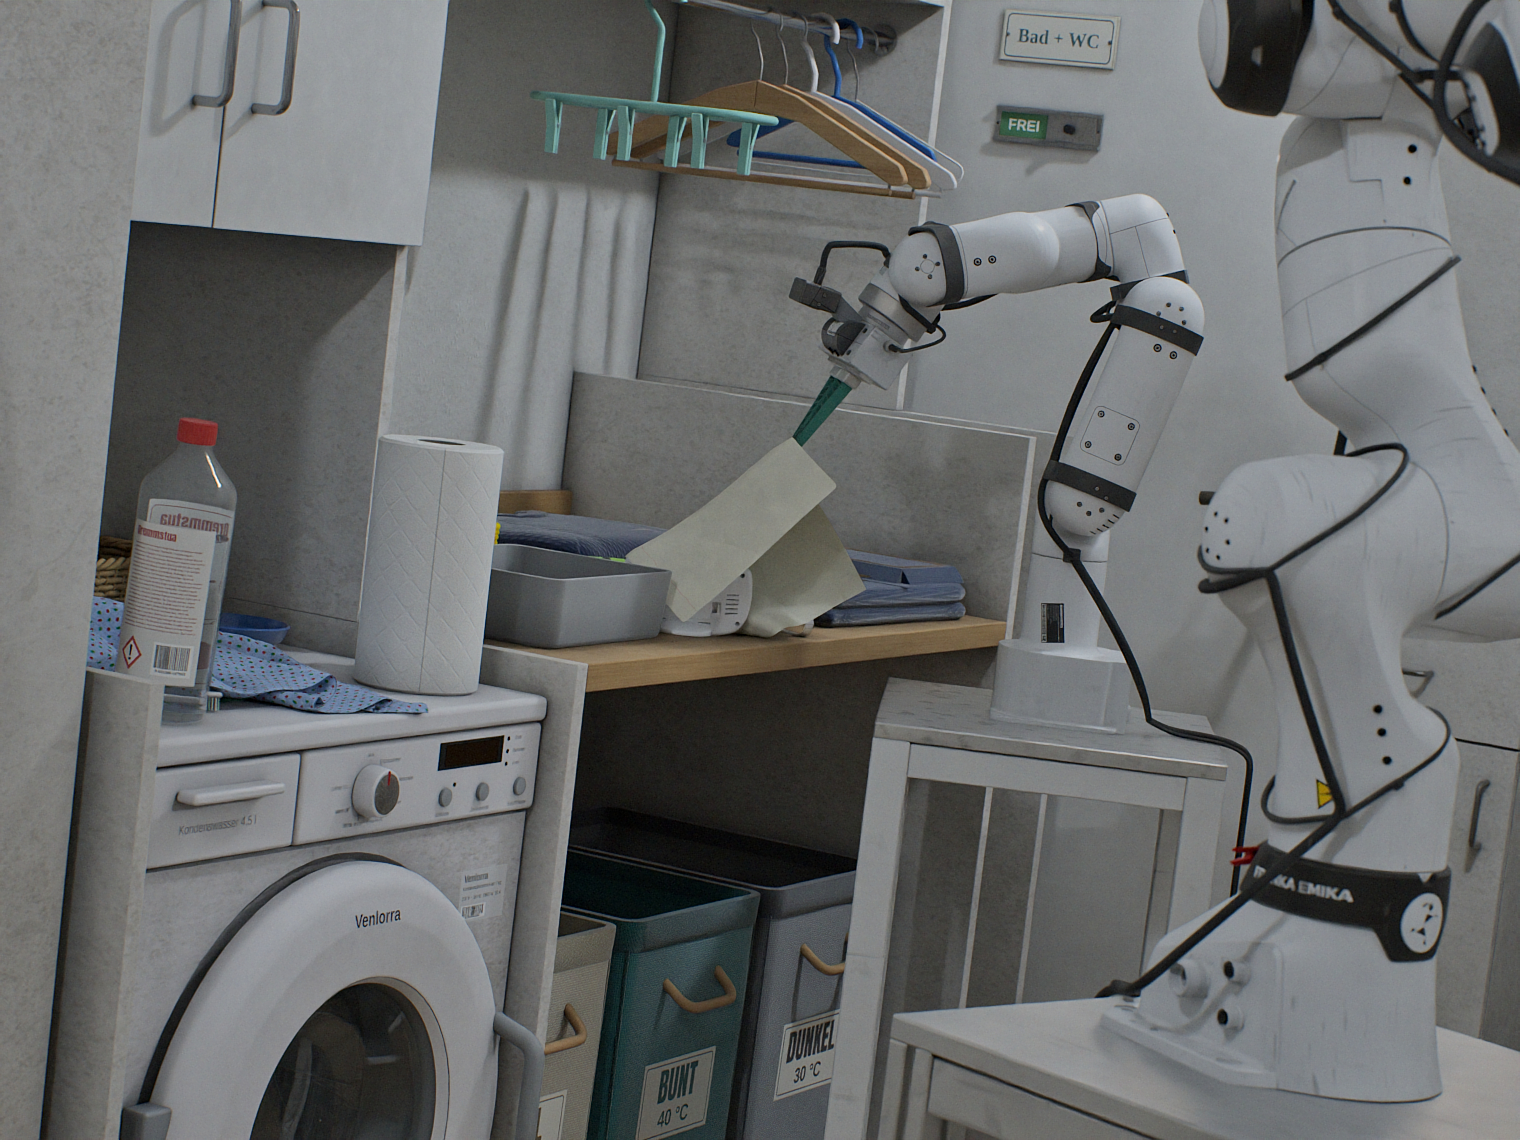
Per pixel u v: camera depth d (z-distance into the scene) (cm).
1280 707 215.8
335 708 304.6
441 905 312.2
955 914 414.0
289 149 317.0
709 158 445.3
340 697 308.4
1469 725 521.3
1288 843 215.2
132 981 276.0
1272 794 418.4
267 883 296.4
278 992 291.9
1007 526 409.4
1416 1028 214.5
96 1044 276.0
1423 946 213.9
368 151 327.4
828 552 370.0
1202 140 420.7
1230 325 419.5
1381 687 210.8
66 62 260.1
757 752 426.6
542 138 424.5
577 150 431.6
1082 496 351.3
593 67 432.0
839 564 370.9
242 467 346.6
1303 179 220.1
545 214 427.5
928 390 439.5
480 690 327.6
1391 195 217.6
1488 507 213.1
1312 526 208.1
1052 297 430.9
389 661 319.9
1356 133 217.8
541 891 330.6
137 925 275.5
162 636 284.8
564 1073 358.3
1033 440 408.5
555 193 428.7
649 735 434.1
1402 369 214.9
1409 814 212.5
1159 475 424.5
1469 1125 209.4
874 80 433.5
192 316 349.2
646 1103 374.4
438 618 319.4
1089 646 363.4
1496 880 519.9
